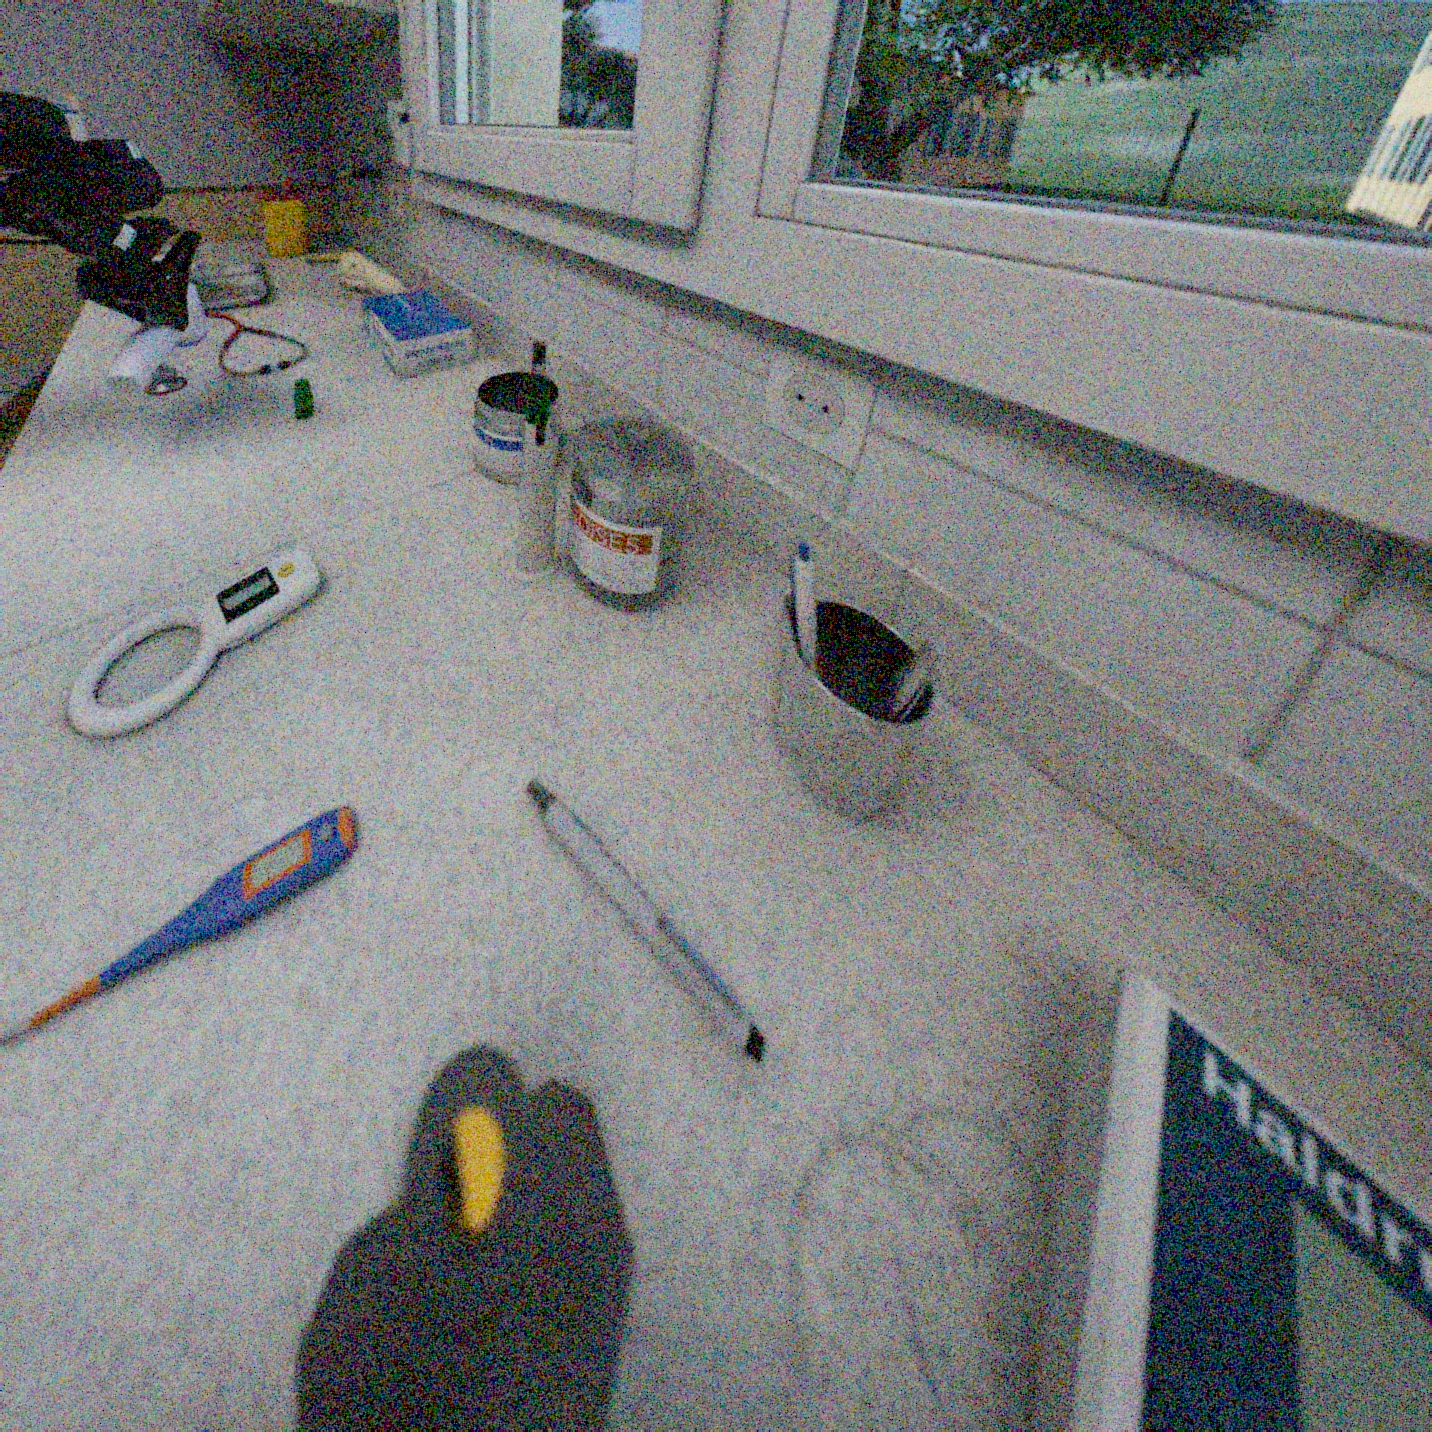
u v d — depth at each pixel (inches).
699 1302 6.43
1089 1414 5.17
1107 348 9.92
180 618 14.35
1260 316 8.42
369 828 10.62
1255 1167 6.04
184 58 54.35
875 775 10.50
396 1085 7.80
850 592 15.40
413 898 9.69
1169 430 9.40
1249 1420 5.02
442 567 17.00
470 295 35.17
